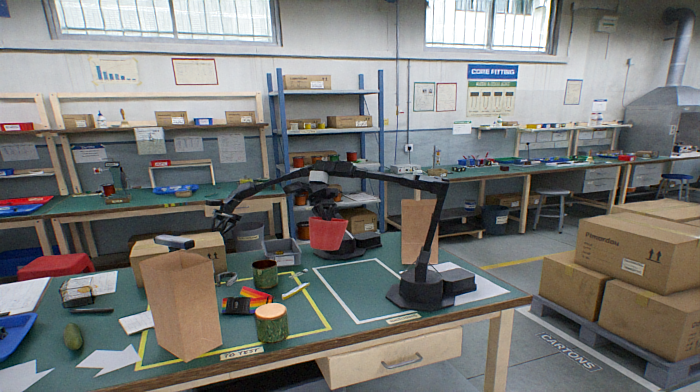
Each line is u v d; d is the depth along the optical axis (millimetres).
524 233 3972
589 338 2081
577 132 4677
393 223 3897
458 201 4440
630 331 1900
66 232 3190
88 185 3149
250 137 3472
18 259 2881
